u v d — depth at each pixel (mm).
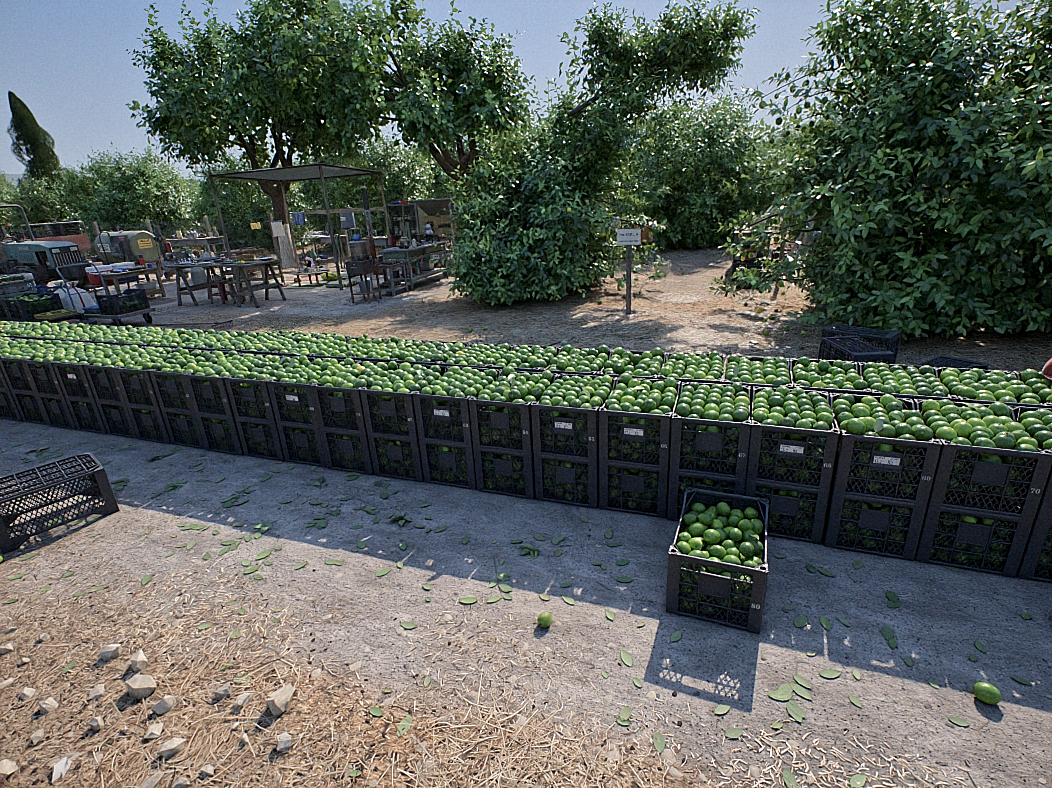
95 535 3010
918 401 2662
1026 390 2715
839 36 5710
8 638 2306
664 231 13870
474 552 2690
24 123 22796
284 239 14863
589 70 8469
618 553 2620
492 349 3909
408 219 13399
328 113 11155
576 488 3006
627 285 7266
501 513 2999
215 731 1842
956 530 2344
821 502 2524
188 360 4153
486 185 8744
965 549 2399
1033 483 2168
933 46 5161
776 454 2539
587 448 2940
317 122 12207
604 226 7305
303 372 3665
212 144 12144
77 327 5517
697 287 8982
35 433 4501
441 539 2806
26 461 3977
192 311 9455
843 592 2296
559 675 1980
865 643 2042
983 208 5091
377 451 3435
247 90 9844
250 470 3655
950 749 1654
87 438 4334
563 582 2449
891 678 1896
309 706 1917
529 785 1623
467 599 2375
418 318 7895
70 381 4303
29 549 2923
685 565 2186
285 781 1671
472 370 3469
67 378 4303
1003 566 2323
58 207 22331
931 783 1567
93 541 2957
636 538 2722
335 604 2396
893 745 1676
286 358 3962
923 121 4992
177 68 10589
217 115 11346
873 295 5508
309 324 7926
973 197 4881
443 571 2567
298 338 4580
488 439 3108
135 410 4144
